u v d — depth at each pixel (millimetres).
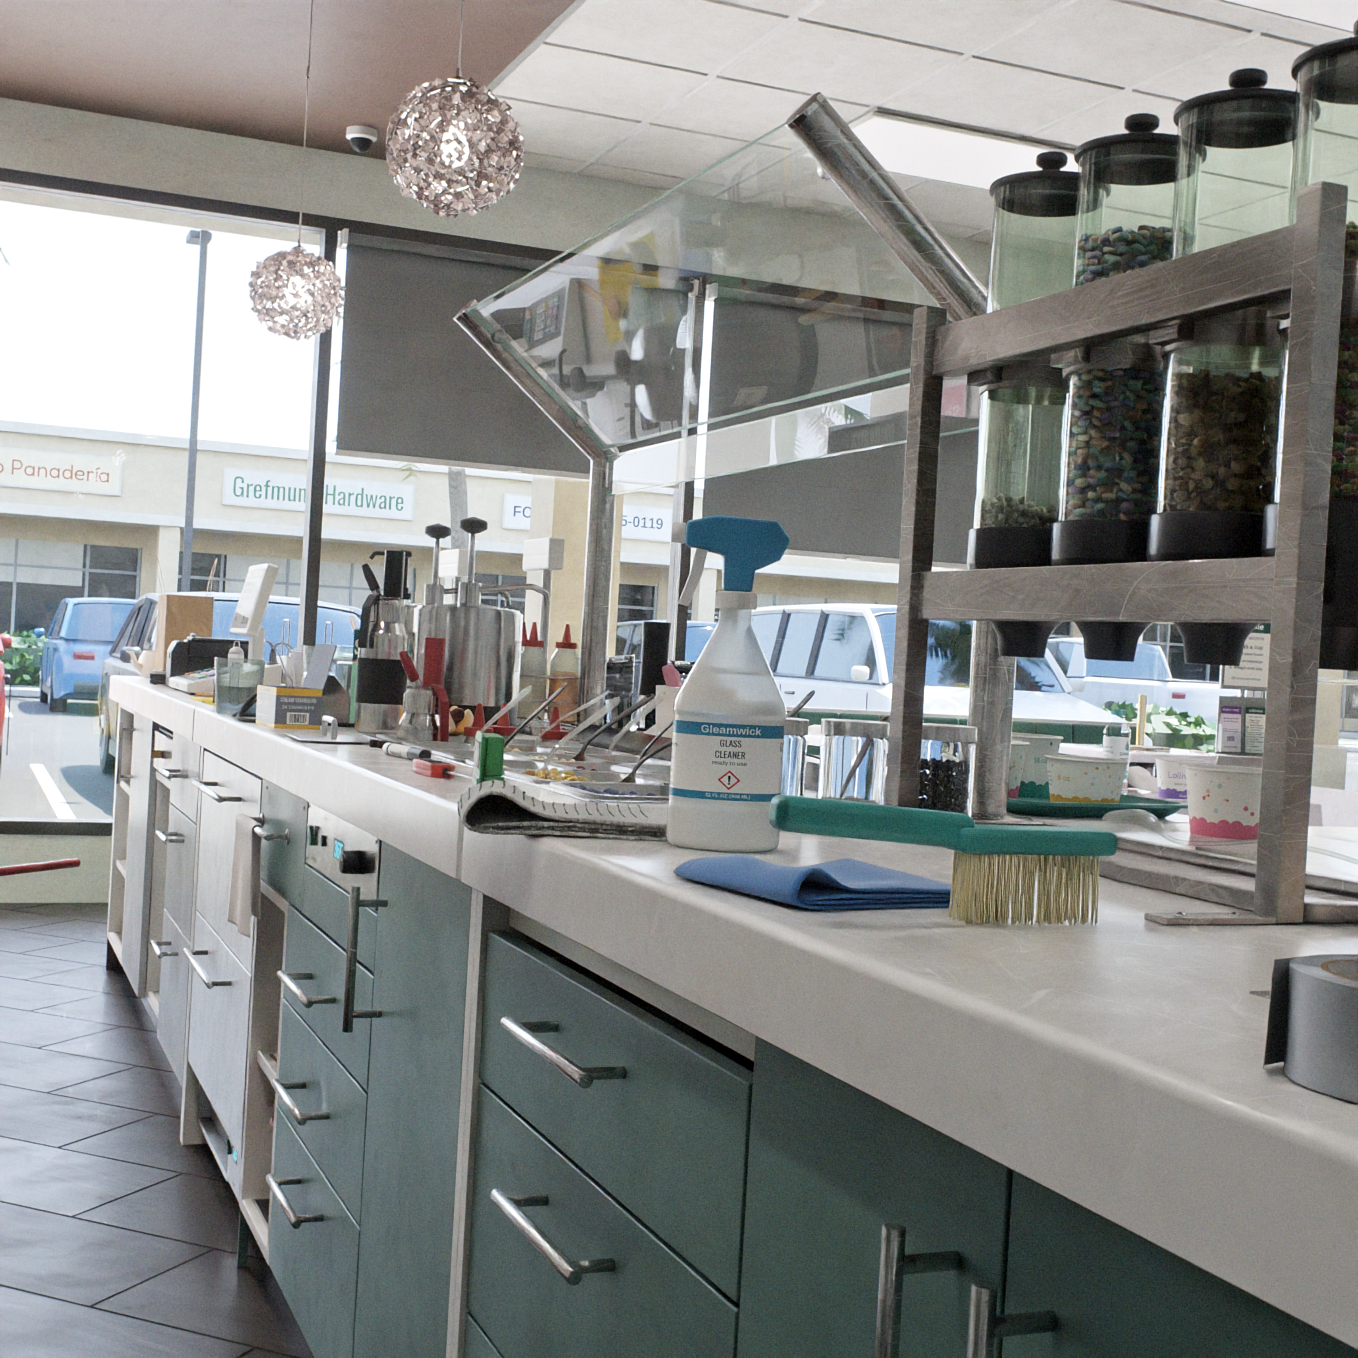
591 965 1472
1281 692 1188
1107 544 1477
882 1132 968
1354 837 3371
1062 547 1507
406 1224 1883
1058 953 1007
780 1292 1073
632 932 1261
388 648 2906
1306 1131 641
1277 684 1192
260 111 6307
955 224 7621
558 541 4145
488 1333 1613
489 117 3282
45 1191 3201
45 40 5669
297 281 4749
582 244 2429
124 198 6487
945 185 6997
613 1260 1329
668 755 2609
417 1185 1849
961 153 6490
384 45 5531
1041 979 917
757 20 5312
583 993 1422
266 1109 2865
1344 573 1231
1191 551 1361
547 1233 1475
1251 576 1236
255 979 2851
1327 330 1182
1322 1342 659
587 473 7193
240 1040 2940
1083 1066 762
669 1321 1228
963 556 7884
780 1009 1036
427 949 1857
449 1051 1760
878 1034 927
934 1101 873
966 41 5387
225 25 5431
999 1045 822
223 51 5677
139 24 5467
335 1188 2213
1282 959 737
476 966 1687
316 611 6807
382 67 5745
